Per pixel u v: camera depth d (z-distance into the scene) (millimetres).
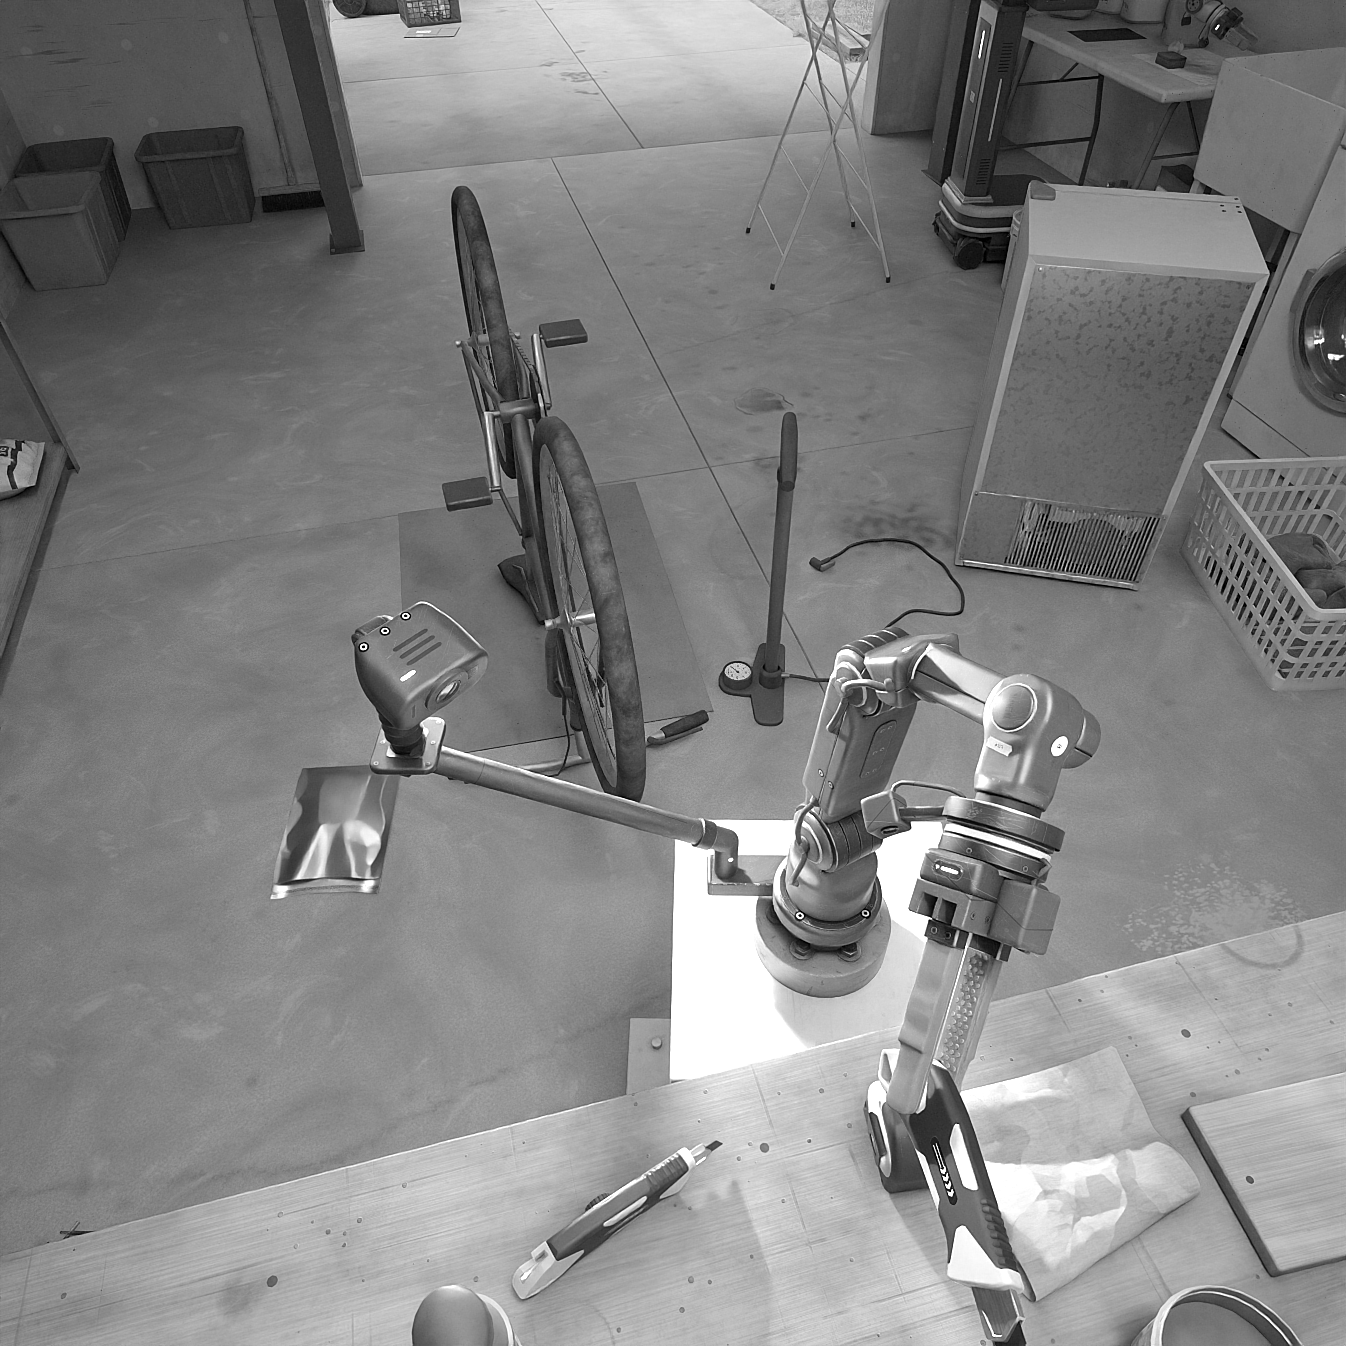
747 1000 1063
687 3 7697
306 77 3910
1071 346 2240
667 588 2690
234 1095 1736
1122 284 2123
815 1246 741
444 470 3122
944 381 3471
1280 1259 713
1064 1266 715
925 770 2230
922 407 3349
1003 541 2633
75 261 4063
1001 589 2671
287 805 2188
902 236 4387
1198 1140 784
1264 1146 768
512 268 4209
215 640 2575
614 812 975
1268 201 3039
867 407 3354
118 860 2091
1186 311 2129
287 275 4194
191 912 1999
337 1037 1808
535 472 1787
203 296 4059
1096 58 3650
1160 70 3522
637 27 7176
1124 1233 728
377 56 6713
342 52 6803
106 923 1984
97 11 4233
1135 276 2106
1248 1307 650
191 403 3444
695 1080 831
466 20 7412
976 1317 707
